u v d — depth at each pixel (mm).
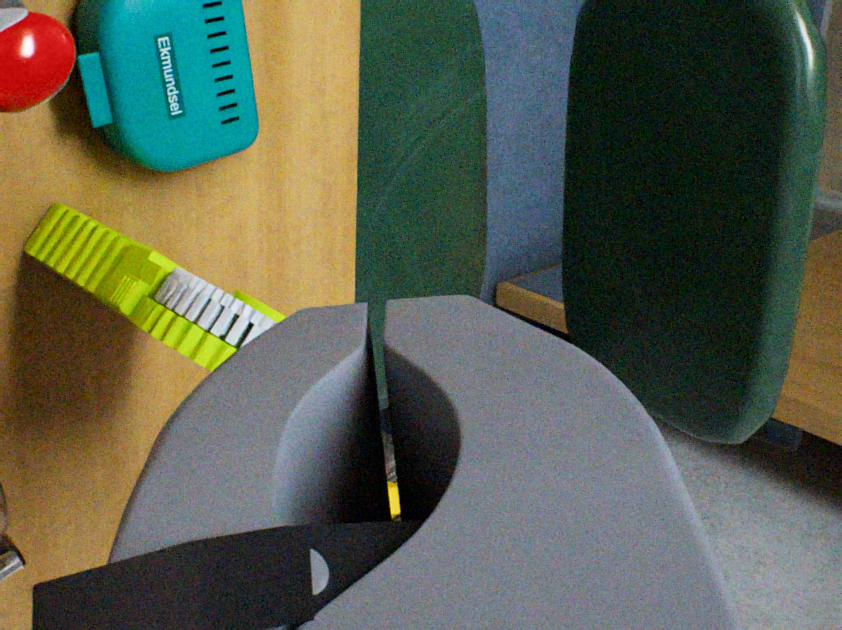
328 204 501
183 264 451
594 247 908
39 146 388
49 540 445
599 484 108
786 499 1524
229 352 300
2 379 406
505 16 1643
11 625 445
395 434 155
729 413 832
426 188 918
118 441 455
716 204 780
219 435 123
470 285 1005
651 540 100
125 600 95
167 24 380
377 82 838
